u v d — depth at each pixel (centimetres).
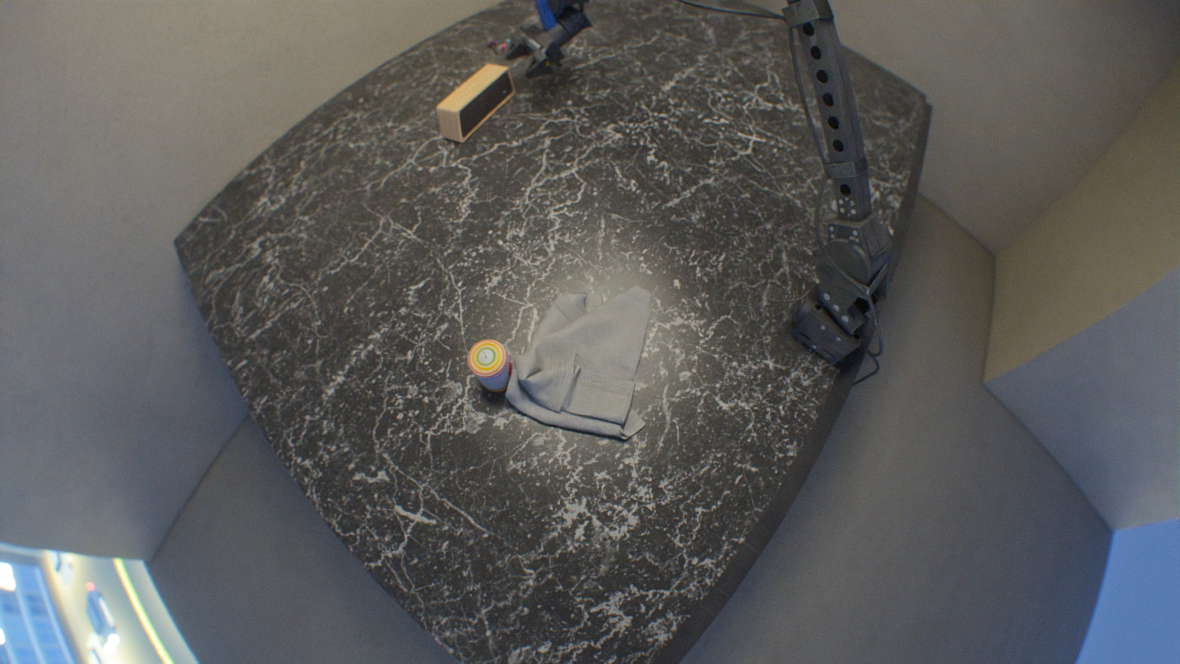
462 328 57.6
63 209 37.9
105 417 65.9
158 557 95.4
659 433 51.6
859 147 37.6
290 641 91.2
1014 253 137.6
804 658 92.3
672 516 47.2
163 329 78.3
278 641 90.5
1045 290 103.9
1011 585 90.5
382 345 56.5
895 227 67.0
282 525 108.4
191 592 92.2
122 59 35.0
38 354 40.3
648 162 71.2
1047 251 109.0
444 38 95.0
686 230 64.7
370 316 58.5
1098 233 74.6
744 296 59.7
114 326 62.5
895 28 118.1
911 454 118.0
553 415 51.2
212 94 60.3
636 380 54.5
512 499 48.1
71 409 53.4
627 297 58.3
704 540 45.9
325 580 102.1
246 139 75.7
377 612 99.3
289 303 59.7
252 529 106.6
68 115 29.5
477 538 46.0
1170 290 36.8
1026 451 113.6
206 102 60.1
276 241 65.4
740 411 52.6
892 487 113.7
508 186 68.8
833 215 67.0
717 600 42.9
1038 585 87.1
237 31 55.5
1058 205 106.2
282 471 116.2
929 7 99.0
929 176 159.6
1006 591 89.9
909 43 118.8
